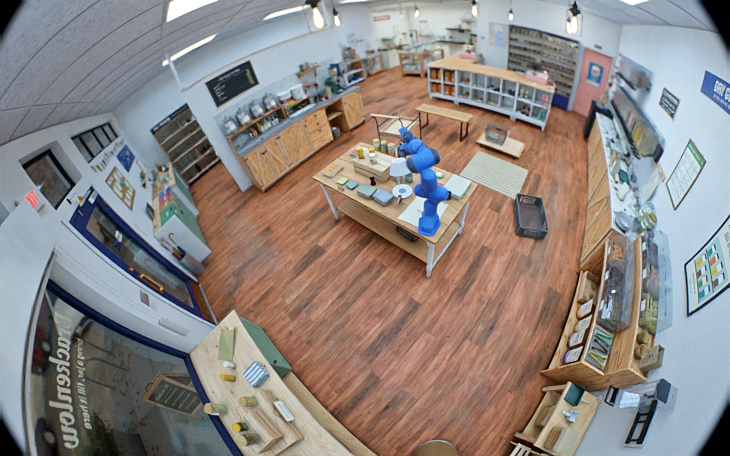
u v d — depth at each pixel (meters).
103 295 0.866
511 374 1.512
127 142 3.226
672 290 0.527
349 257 2.716
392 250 2.660
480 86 4.123
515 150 3.249
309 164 4.217
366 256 2.678
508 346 1.687
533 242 2.287
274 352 1.915
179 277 2.444
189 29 1.633
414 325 2.058
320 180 2.497
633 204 1.353
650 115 1.098
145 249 1.960
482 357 1.699
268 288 2.641
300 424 1.177
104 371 1.918
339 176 2.472
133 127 3.396
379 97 5.919
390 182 2.246
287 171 4.131
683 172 0.544
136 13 0.529
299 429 1.154
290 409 1.258
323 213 3.279
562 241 2.174
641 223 1.119
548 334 1.615
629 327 0.753
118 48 0.762
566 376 1.124
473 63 4.585
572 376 1.059
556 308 1.741
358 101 4.446
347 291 2.437
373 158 2.190
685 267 0.433
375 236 2.838
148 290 1.494
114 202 1.698
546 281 1.955
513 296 1.977
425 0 5.594
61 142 0.813
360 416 1.584
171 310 1.683
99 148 1.954
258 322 2.362
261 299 2.556
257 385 1.372
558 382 1.265
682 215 0.558
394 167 1.852
